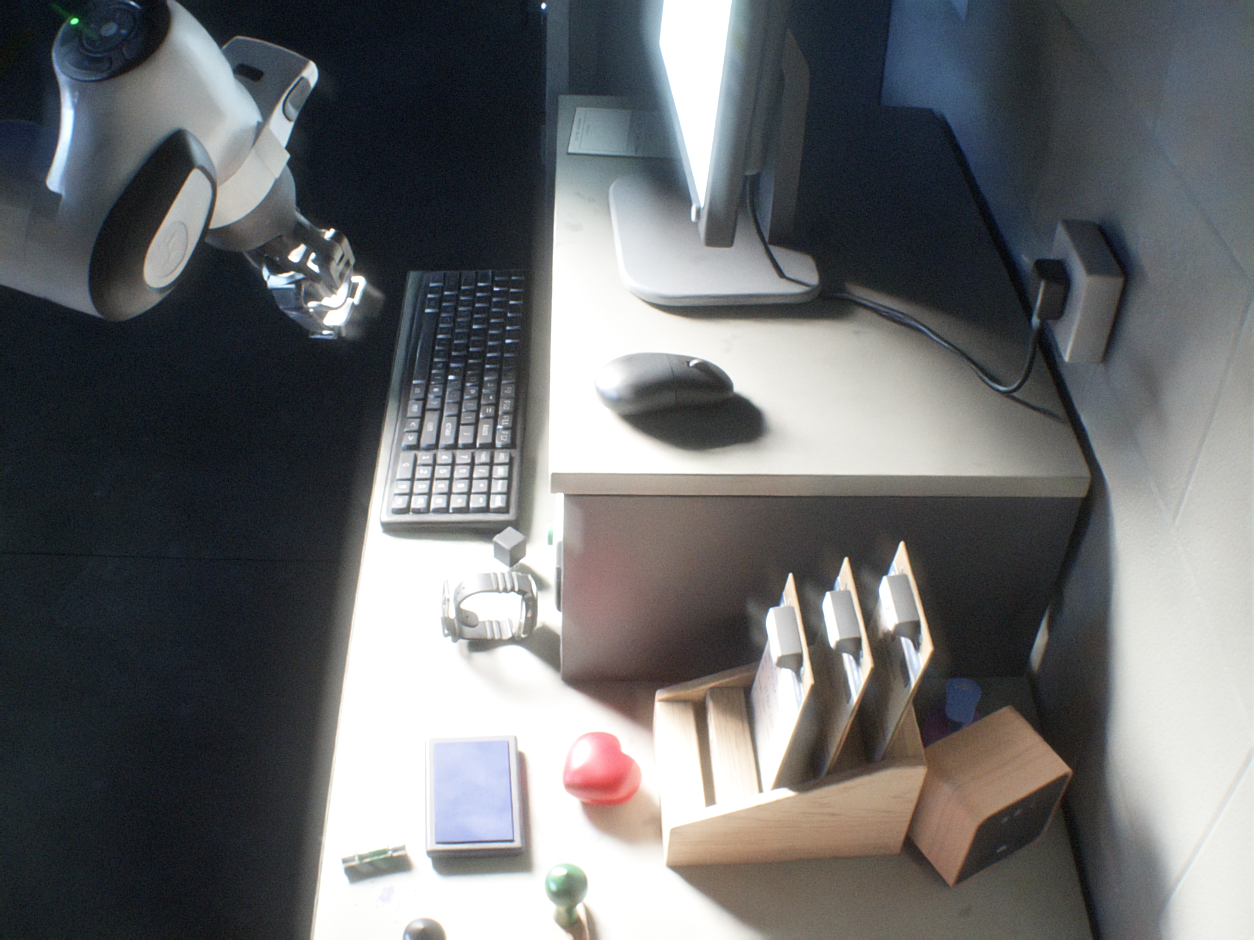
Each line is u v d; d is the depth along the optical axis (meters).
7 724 2.309
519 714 1.203
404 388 1.522
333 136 3.929
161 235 0.746
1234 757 0.827
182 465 2.843
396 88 4.167
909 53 1.722
